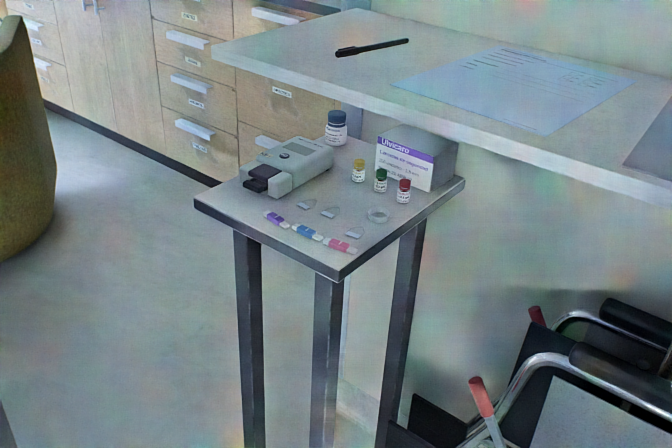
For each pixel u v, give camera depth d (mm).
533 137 669
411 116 729
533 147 649
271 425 1622
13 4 2967
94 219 2423
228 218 985
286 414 1655
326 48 913
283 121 2135
